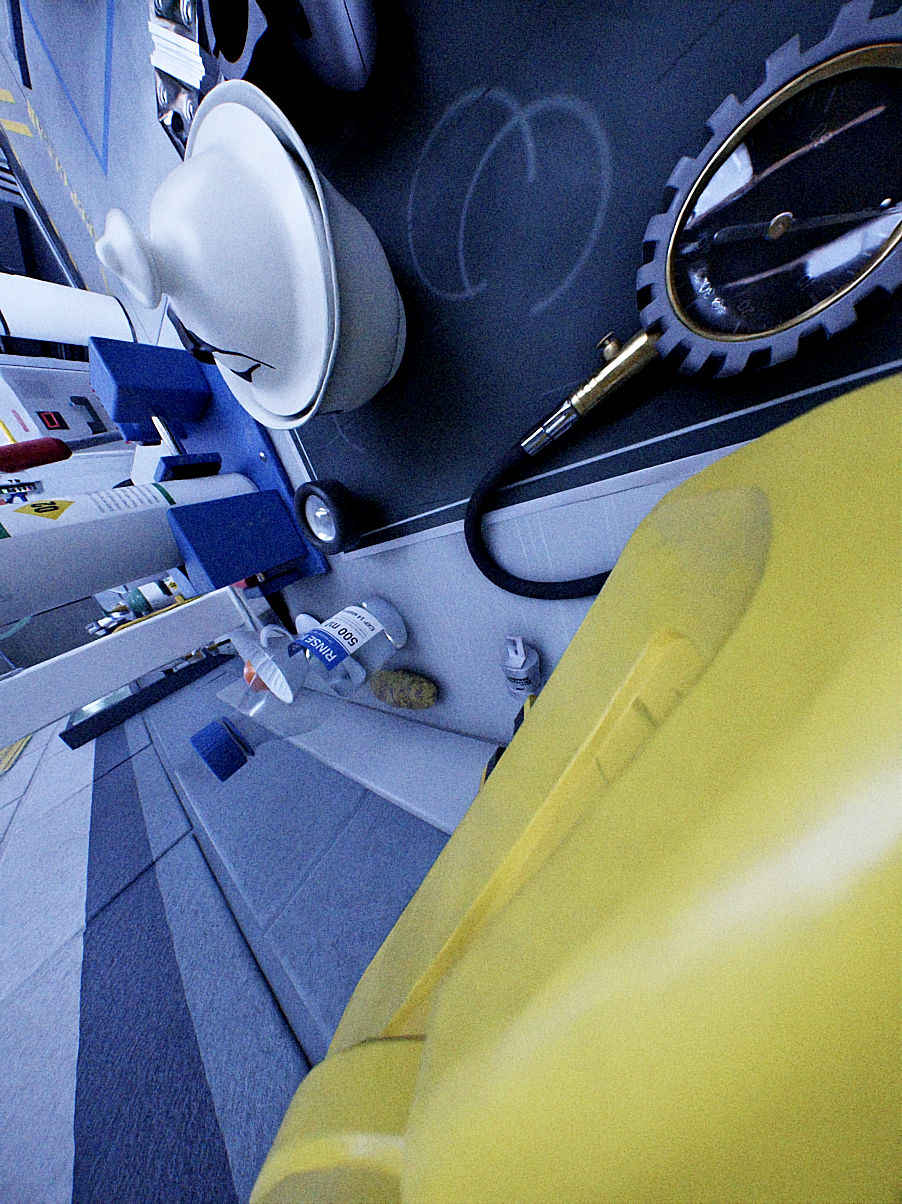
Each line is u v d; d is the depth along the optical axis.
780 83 0.062
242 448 0.293
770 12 0.071
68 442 0.276
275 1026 0.174
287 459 0.277
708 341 0.088
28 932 0.286
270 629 0.325
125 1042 0.186
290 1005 0.183
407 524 0.230
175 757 0.531
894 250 0.064
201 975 0.210
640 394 0.123
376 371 0.146
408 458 0.202
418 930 0.064
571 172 0.104
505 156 0.112
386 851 0.257
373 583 0.288
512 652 0.208
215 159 0.089
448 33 0.104
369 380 0.148
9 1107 0.170
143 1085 0.165
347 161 0.141
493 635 0.233
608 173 0.100
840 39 0.056
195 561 0.236
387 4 0.097
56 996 0.223
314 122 0.128
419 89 0.115
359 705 0.440
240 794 0.385
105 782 0.528
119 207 1.545
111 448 2.269
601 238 0.108
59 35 1.241
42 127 1.607
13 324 1.637
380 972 0.074
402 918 0.083
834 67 0.058
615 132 0.095
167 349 0.252
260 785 0.389
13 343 3.077
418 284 0.150
